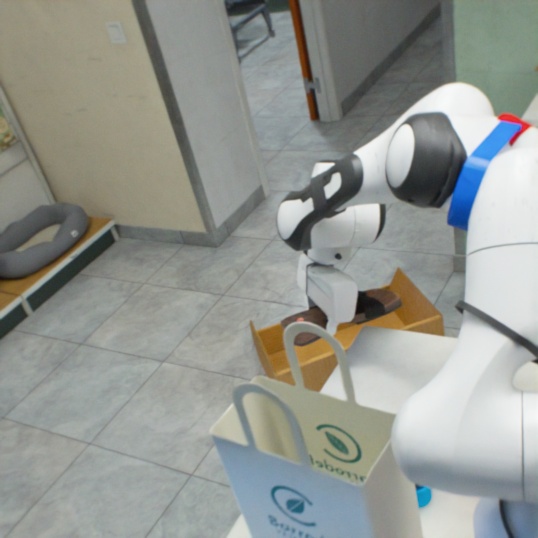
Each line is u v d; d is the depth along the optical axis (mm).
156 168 3623
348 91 4789
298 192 1133
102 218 4032
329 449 1007
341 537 902
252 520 1019
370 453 957
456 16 2460
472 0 2406
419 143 765
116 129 3588
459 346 720
